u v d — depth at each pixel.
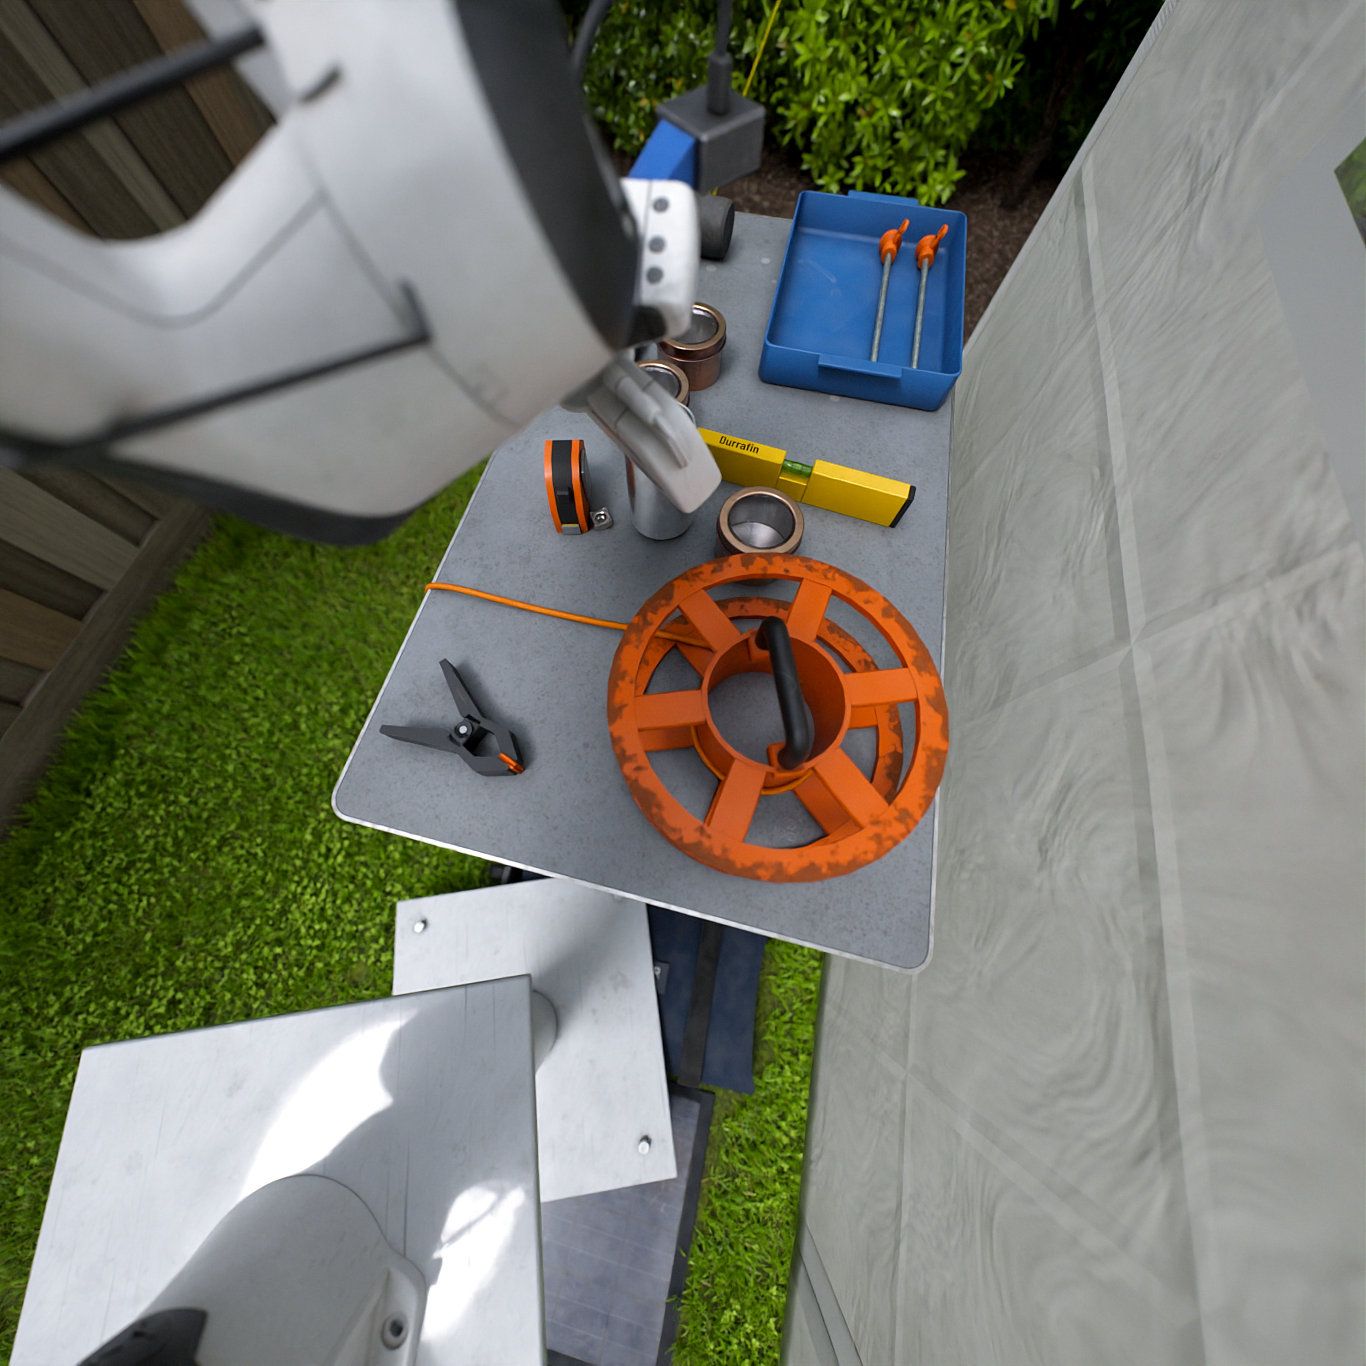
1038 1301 0.346
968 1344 0.397
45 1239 0.322
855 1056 0.696
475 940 0.906
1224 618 0.327
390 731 0.392
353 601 1.286
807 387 0.552
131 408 0.121
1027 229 1.840
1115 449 0.458
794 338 0.583
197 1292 0.258
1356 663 0.256
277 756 1.124
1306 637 0.279
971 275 1.747
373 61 0.113
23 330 0.100
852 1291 0.578
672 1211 0.849
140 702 1.178
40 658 1.040
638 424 0.278
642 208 0.228
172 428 0.124
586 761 0.408
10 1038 0.939
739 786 0.325
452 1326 0.307
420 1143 0.339
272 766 1.126
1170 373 0.415
